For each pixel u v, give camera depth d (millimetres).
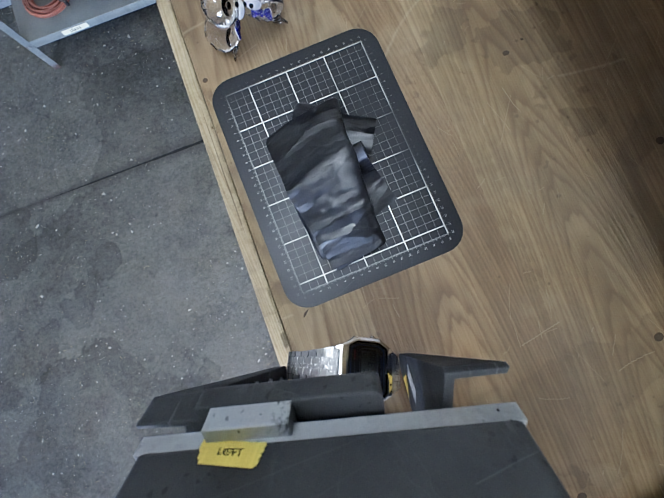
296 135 321
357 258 326
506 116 344
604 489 303
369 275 331
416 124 345
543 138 340
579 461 307
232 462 69
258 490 64
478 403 316
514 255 329
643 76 343
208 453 72
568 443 309
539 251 328
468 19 357
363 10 364
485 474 61
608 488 303
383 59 354
